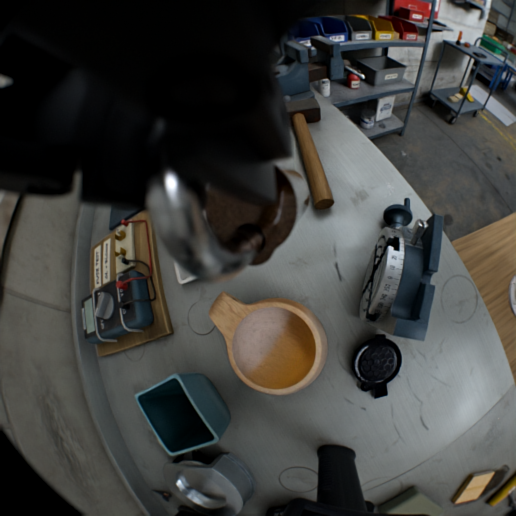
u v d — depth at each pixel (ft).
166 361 0.820
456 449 0.441
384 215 0.957
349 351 0.787
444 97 5.084
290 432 0.644
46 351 0.483
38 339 0.465
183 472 0.441
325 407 0.687
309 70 1.418
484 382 0.581
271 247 0.275
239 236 0.227
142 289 0.873
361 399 0.684
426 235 0.549
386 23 2.462
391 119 5.008
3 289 0.327
